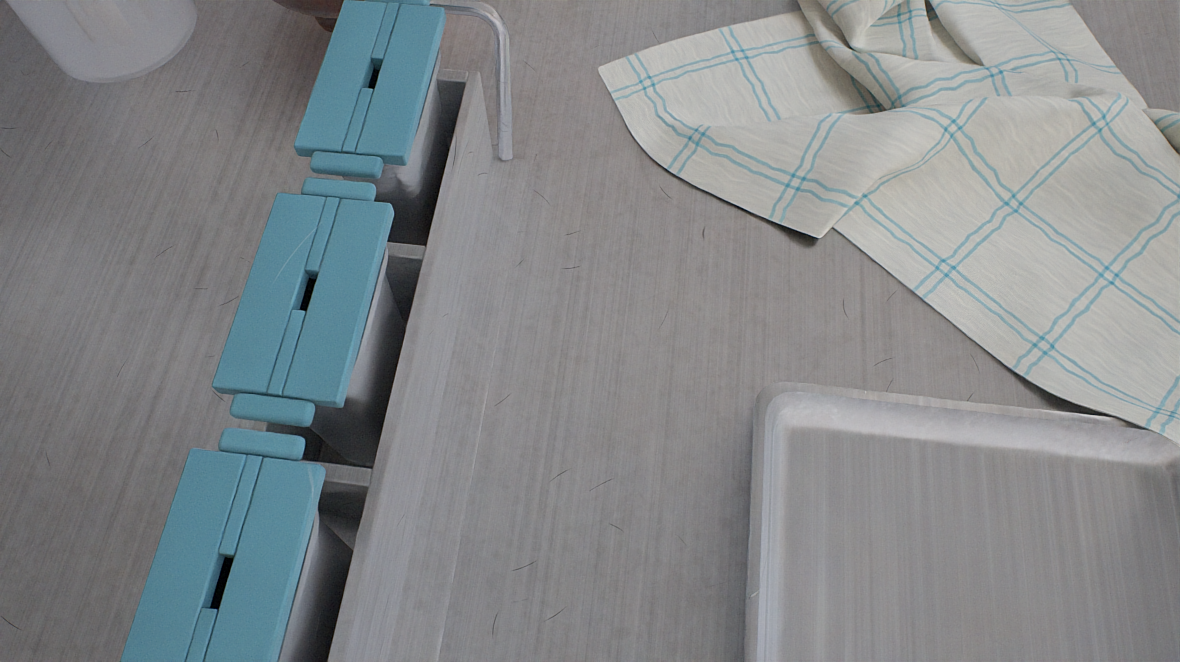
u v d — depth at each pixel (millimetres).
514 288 364
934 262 365
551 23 432
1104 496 319
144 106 413
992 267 364
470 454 327
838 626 300
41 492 327
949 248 368
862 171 358
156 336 356
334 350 237
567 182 388
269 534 214
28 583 312
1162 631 297
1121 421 317
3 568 314
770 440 322
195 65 424
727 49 421
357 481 266
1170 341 347
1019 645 296
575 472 328
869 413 326
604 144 397
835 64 416
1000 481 322
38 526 321
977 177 376
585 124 403
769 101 405
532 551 315
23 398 345
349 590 251
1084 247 367
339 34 290
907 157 358
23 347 355
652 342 352
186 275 369
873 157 357
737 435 333
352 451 303
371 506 262
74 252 376
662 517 319
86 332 358
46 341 356
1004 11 423
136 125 407
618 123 403
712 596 306
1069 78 390
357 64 284
